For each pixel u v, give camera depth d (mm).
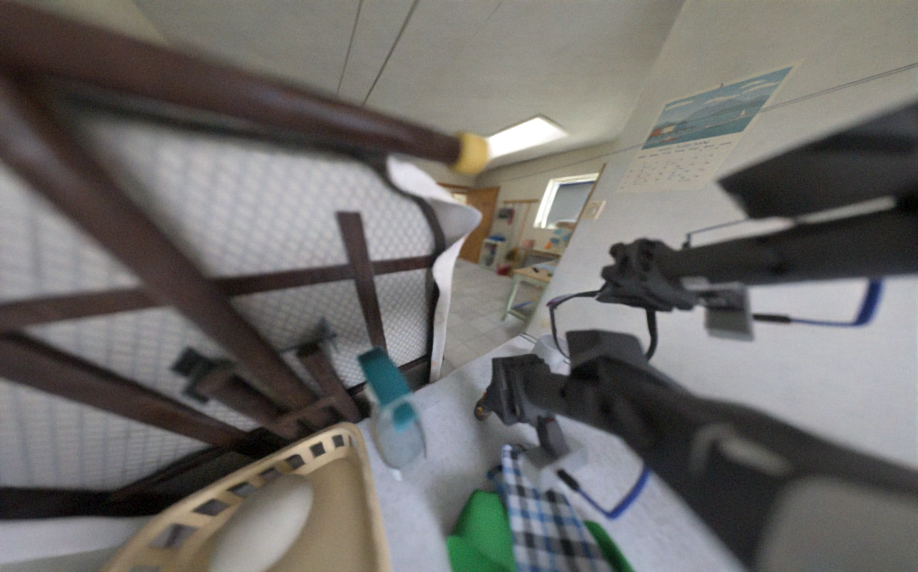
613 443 280
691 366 864
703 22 612
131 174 99
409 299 274
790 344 650
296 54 987
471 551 186
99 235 75
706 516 78
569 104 1343
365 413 415
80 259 105
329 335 197
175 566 170
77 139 66
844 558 53
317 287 189
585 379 191
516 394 228
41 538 151
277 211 137
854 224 101
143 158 98
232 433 226
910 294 493
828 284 571
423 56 974
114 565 146
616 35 829
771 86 556
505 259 3598
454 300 2365
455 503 217
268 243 146
